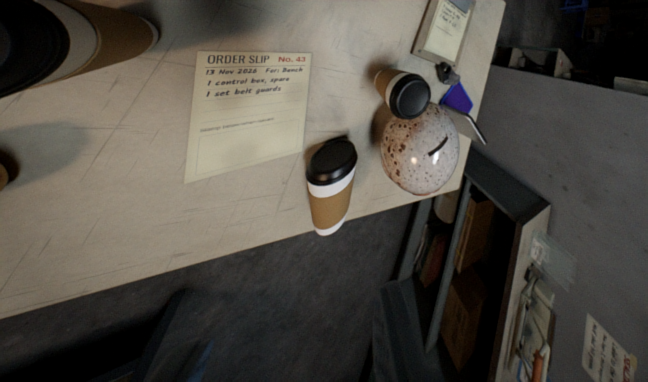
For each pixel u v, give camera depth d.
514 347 0.855
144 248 0.160
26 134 0.126
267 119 0.208
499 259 1.282
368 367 1.270
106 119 0.145
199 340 0.054
